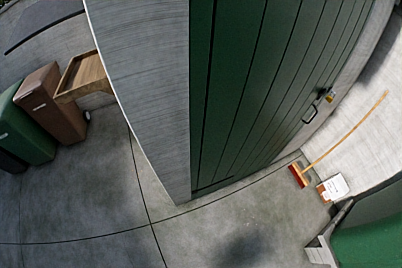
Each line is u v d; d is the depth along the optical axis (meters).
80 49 1.335
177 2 0.187
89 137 1.765
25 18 0.189
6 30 0.586
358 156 0.965
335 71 0.563
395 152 0.574
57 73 1.176
